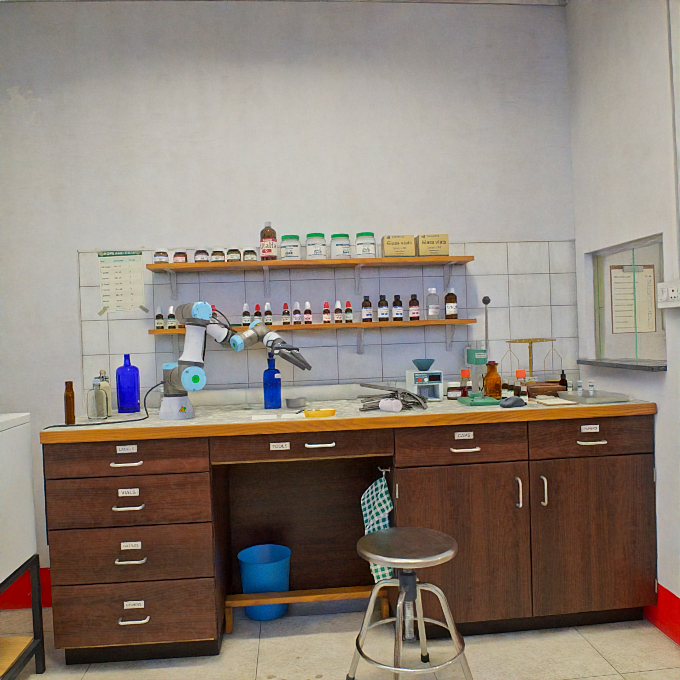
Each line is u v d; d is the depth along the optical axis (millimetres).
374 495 2247
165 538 2071
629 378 2379
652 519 2217
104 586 2054
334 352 2698
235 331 2341
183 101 2637
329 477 2681
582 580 2196
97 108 2607
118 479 2057
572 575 2193
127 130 2618
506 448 2169
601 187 2536
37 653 2065
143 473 2064
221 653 2180
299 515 2670
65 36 2594
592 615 2284
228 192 2656
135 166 2622
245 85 2659
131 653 2141
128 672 2067
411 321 2554
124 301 2620
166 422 2146
